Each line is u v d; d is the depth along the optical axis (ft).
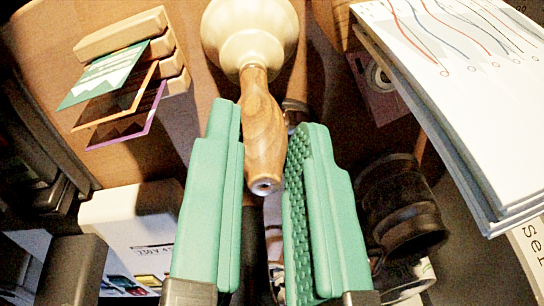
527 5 0.648
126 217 0.952
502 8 0.385
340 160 1.125
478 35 0.335
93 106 0.561
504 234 0.791
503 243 0.796
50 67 0.673
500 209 0.185
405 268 1.201
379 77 0.757
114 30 0.575
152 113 0.589
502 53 0.299
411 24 0.384
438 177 1.261
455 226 1.142
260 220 1.238
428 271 1.197
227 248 0.217
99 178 1.038
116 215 0.953
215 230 0.220
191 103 0.852
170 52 0.641
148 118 0.578
